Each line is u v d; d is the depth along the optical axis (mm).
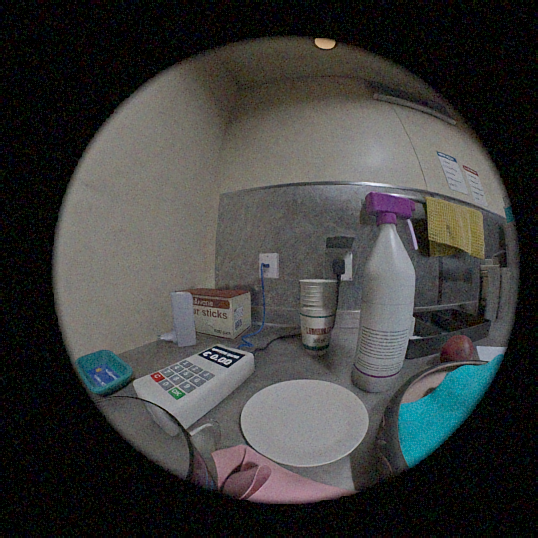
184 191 470
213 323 400
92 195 153
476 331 197
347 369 262
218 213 611
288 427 130
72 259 126
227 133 622
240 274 586
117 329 238
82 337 130
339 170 513
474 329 200
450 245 378
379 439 74
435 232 374
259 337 433
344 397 171
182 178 447
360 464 65
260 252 570
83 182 115
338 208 515
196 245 567
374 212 211
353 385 211
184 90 277
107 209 207
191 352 302
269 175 569
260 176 576
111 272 238
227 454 67
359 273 501
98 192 168
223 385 176
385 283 186
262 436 112
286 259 551
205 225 612
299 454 87
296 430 125
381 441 69
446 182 407
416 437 55
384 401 156
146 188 314
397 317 176
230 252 596
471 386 56
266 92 585
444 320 336
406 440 58
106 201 198
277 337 423
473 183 352
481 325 192
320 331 323
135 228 303
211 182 614
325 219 524
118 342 232
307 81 533
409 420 80
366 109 474
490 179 297
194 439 92
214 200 619
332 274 470
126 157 213
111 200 212
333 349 354
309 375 254
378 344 186
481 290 271
